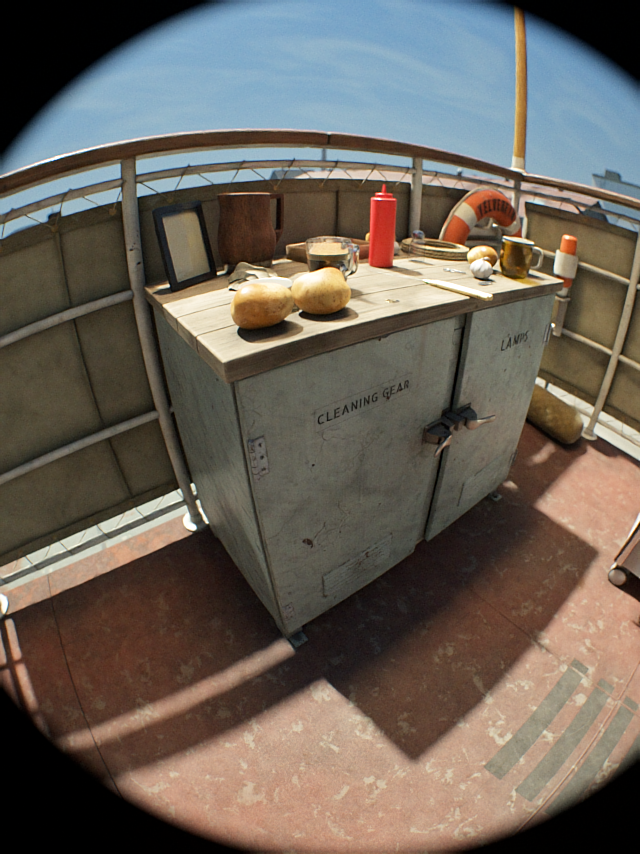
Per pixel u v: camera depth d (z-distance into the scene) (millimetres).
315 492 651
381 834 457
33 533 829
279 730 678
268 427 524
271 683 782
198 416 696
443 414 836
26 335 623
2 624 713
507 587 1025
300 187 931
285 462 574
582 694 702
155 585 982
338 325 516
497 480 1246
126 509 1025
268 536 625
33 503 802
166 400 951
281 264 852
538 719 670
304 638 893
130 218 670
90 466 897
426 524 1125
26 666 637
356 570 873
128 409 922
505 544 1162
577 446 1598
